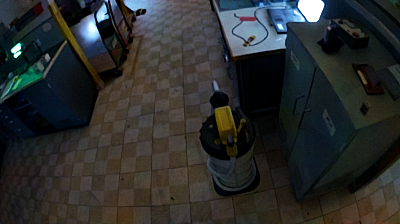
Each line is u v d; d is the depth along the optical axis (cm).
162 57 258.7
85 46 346.4
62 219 144.5
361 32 65.6
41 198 161.1
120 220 140.8
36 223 141.2
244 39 115.5
